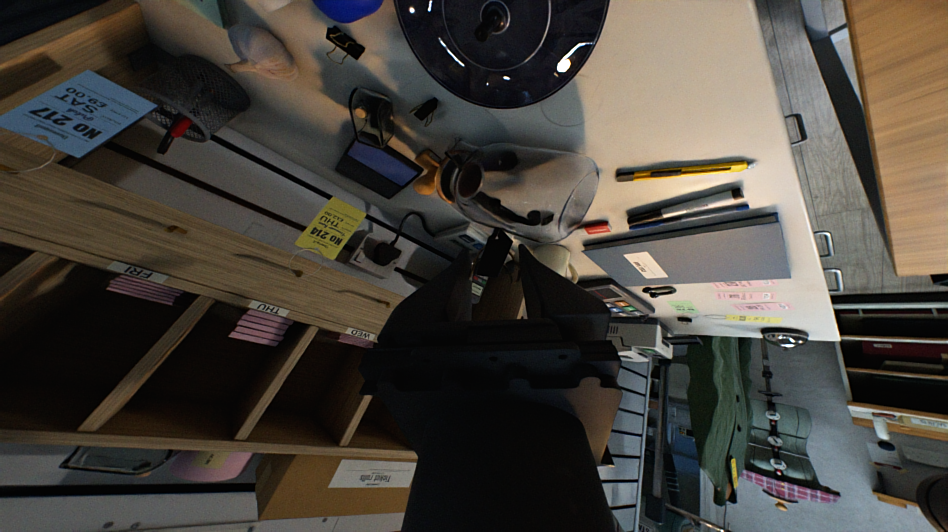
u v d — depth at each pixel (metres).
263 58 0.302
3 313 0.253
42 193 0.257
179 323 0.300
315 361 0.509
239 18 0.305
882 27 0.186
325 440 0.382
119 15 0.306
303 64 0.339
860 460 1.759
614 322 0.950
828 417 1.933
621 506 1.084
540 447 0.078
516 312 0.623
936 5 0.172
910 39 0.188
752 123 0.281
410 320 0.102
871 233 1.340
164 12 0.319
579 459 0.080
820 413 1.966
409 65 0.309
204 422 0.341
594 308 0.099
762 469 1.689
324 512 0.366
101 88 0.275
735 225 0.407
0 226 0.242
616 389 0.085
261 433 0.351
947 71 0.198
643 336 0.865
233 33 0.294
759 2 0.730
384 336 0.098
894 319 1.714
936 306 1.598
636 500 1.127
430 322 0.100
